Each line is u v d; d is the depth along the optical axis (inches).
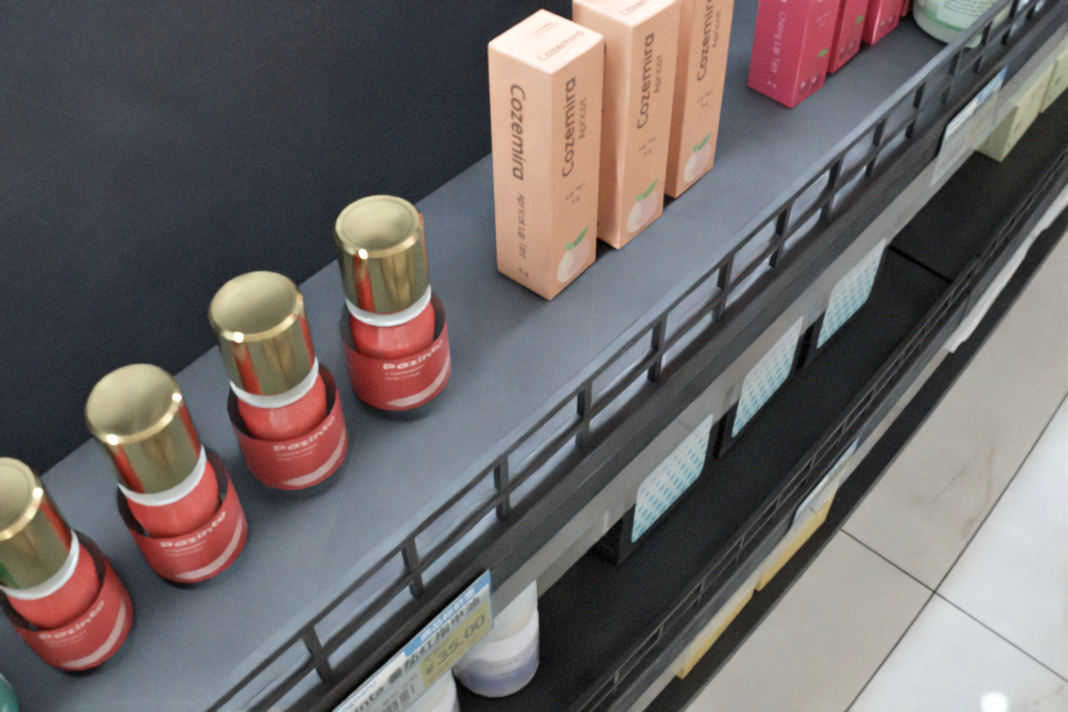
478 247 15.62
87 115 10.88
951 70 17.43
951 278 29.49
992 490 38.82
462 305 14.89
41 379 12.29
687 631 23.20
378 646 11.64
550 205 13.60
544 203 13.63
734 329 14.87
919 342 27.20
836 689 33.96
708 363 14.82
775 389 26.39
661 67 13.71
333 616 11.87
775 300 15.61
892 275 29.56
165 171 12.17
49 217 11.19
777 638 35.24
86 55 10.46
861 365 27.46
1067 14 21.77
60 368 12.45
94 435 10.05
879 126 15.90
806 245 15.62
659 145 14.80
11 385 11.95
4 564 9.53
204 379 14.09
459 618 12.67
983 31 17.97
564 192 13.69
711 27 14.30
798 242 15.66
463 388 13.96
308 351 11.49
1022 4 19.17
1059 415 41.03
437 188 16.44
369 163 14.93
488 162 16.85
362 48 13.58
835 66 18.36
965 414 41.16
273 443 11.88
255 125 12.89
